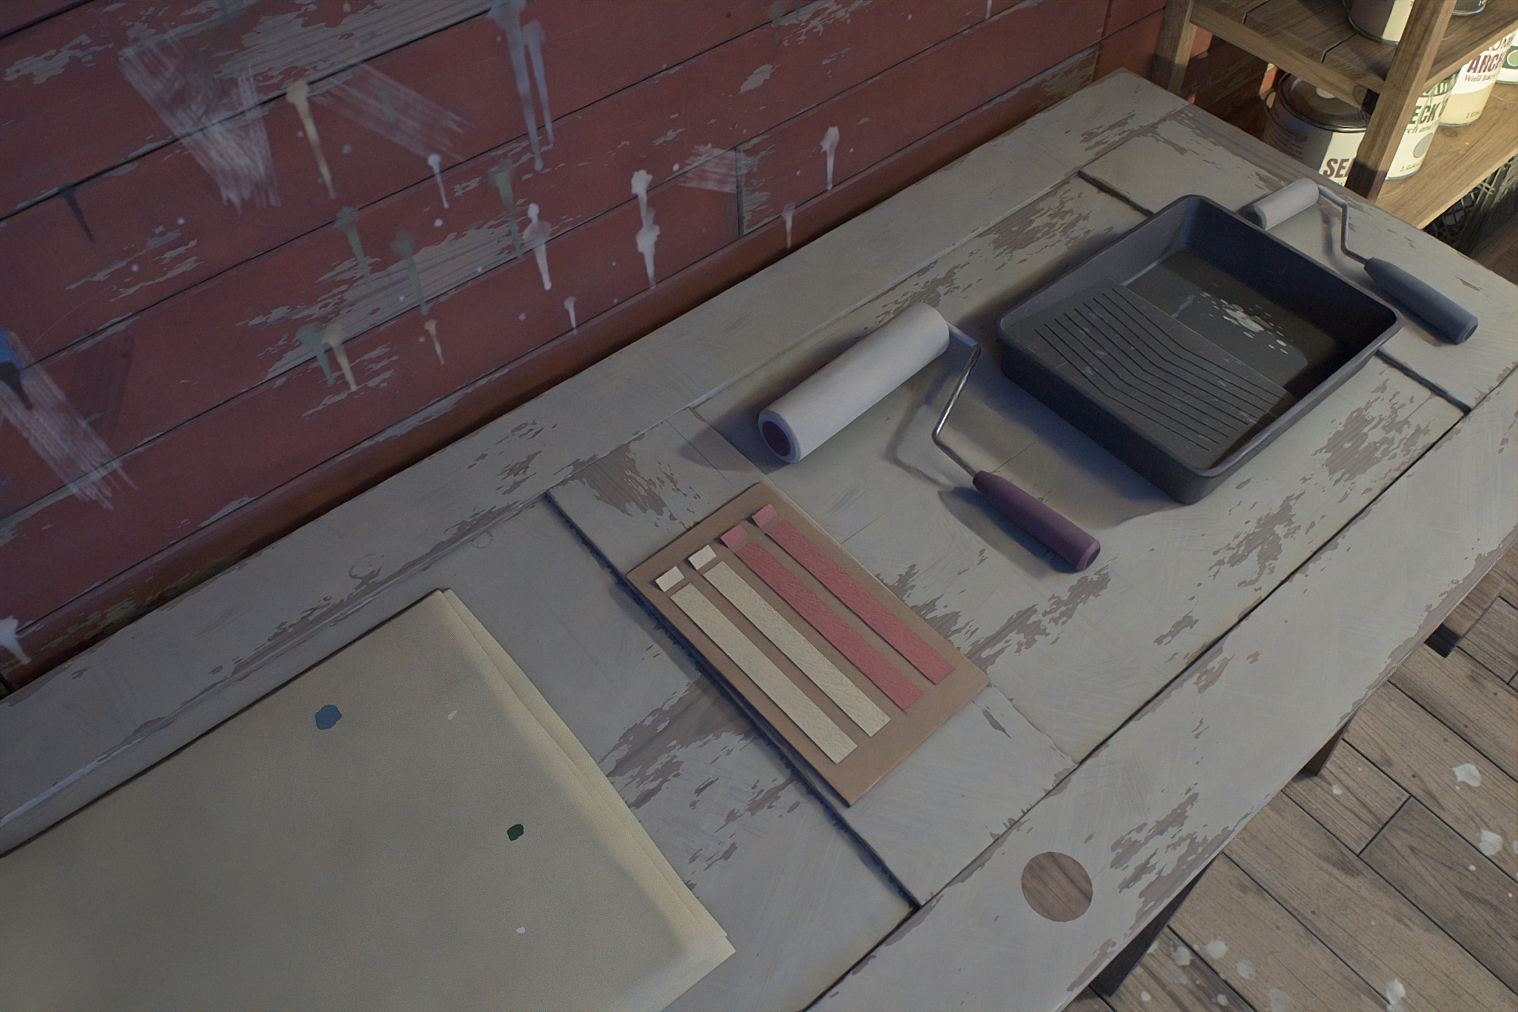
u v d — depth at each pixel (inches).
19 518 39.96
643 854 37.06
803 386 46.71
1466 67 76.81
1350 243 54.67
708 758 39.25
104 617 44.79
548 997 34.37
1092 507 45.60
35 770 39.07
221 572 44.08
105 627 45.10
